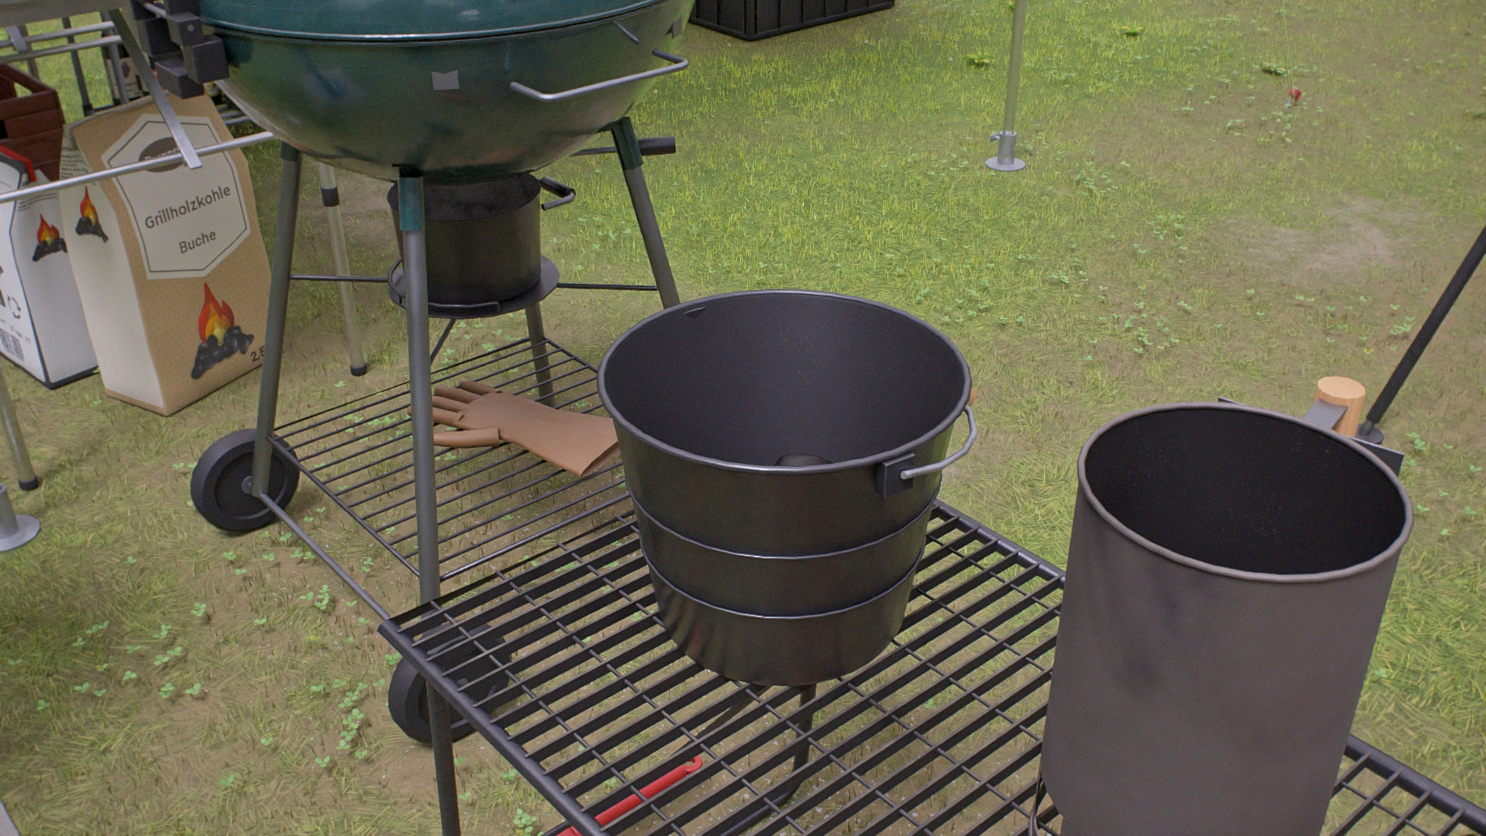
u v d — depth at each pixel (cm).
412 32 130.2
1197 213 297.5
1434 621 181.2
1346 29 418.4
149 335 218.0
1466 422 223.8
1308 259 277.4
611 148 170.1
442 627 156.8
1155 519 85.9
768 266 274.9
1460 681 171.3
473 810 153.6
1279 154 327.8
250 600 185.2
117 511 200.9
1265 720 72.5
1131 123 346.6
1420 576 189.3
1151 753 75.6
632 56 144.3
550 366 203.8
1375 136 338.3
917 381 106.5
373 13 129.2
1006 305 260.0
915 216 296.3
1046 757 84.9
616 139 162.8
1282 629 69.5
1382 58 393.1
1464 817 92.1
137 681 171.3
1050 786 84.3
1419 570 190.5
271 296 176.9
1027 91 368.3
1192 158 325.7
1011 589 113.6
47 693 169.1
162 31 143.2
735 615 98.2
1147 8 439.0
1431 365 240.0
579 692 169.8
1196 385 234.2
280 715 166.5
